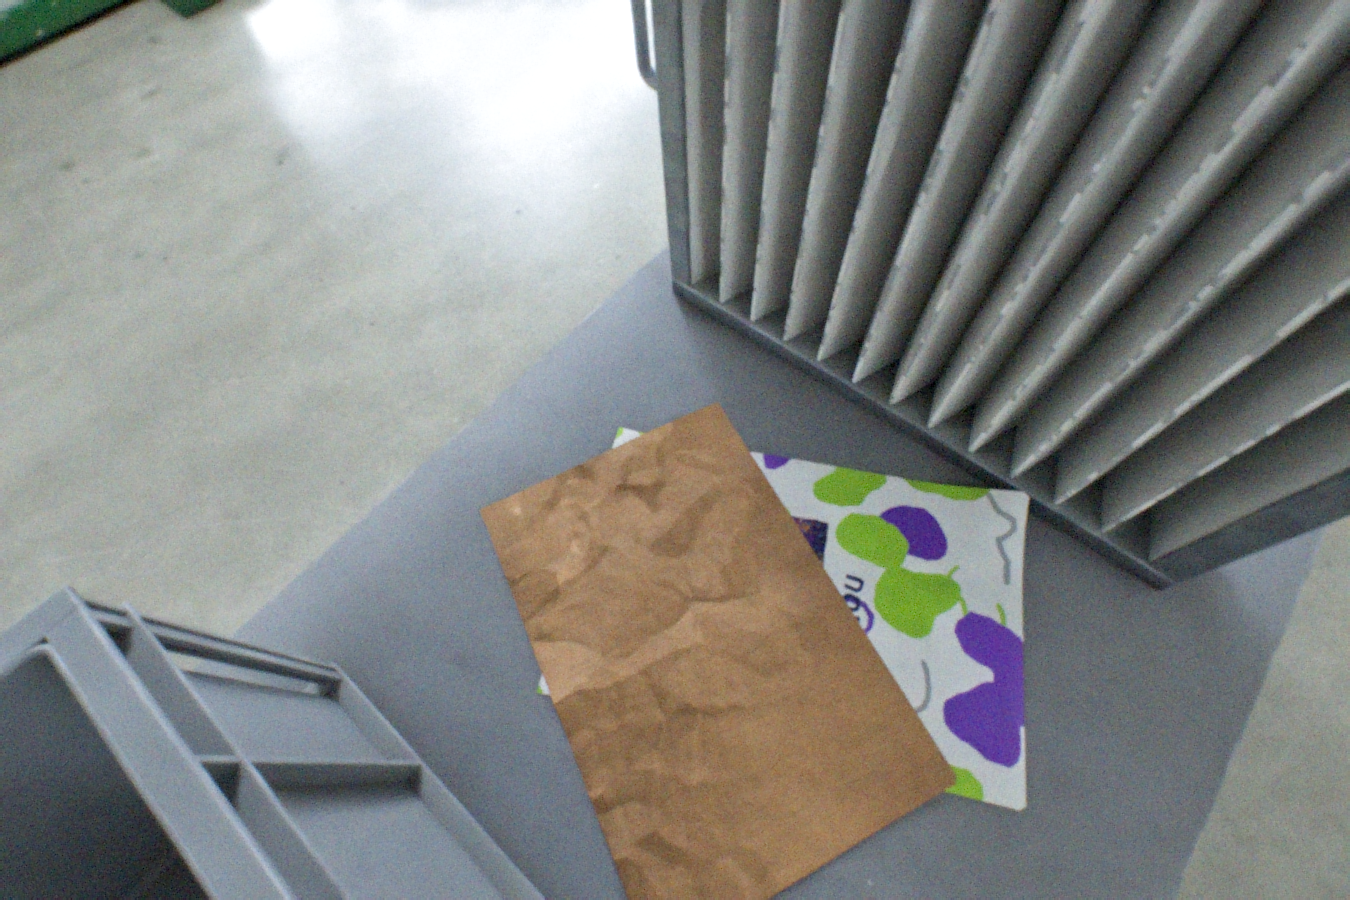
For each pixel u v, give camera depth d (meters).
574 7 0.991
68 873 0.253
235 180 0.832
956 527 0.367
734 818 0.305
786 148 0.314
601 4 0.992
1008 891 0.288
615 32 0.954
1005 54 0.224
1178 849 0.293
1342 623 0.515
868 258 0.338
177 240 0.783
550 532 0.378
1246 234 0.207
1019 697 0.324
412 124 0.871
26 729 0.201
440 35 0.971
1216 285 0.221
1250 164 0.217
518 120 0.866
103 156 0.867
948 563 0.359
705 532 0.373
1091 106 0.233
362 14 1.008
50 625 0.191
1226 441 0.267
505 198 0.794
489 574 0.369
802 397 0.416
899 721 0.320
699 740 0.321
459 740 0.328
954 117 0.238
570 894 0.295
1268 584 0.347
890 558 0.362
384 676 0.344
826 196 0.319
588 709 0.330
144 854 0.285
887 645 0.340
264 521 0.599
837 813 0.304
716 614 0.350
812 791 0.309
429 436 0.635
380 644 0.352
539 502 0.388
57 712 0.206
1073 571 0.355
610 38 0.948
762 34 0.285
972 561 0.358
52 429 0.659
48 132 0.898
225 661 0.266
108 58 0.980
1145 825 0.298
